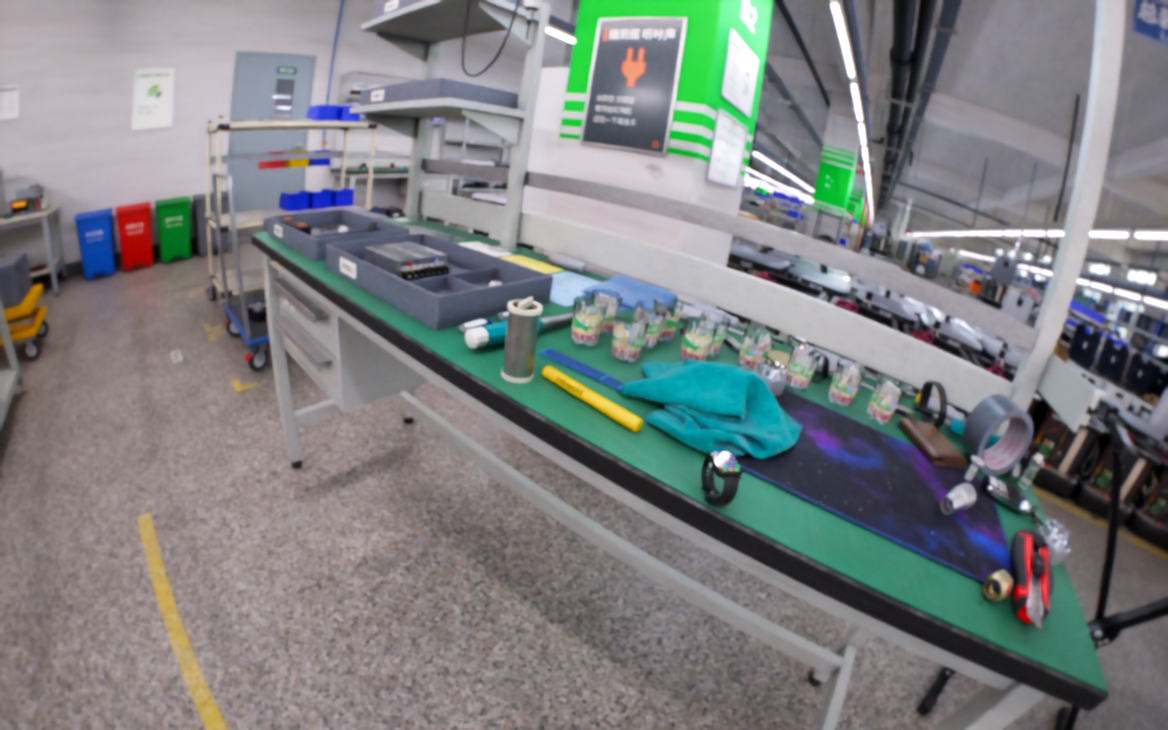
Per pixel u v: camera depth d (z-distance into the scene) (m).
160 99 2.737
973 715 0.247
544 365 0.584
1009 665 0.200
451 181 5.461
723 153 1.856
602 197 0.999
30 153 1.862
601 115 1.866
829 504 0.384
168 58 2.610
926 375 0.655
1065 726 0.464
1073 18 1.945
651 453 0.439
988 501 0.393
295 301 0.956
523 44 6.038
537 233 1.149
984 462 0.452
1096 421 1.628
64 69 1.826
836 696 0.676
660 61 1.623
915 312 3.169
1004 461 0.450
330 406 1.438
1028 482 0.409
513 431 0.567
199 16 2.640
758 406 0.511
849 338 0.742
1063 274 0.438
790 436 0.486
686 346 0.648
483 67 5.706
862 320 0.718
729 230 0.839
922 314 2.975
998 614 0.239
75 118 2.109
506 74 6.072
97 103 2.231
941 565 0.304
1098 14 0.267
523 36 0.926
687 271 0.924
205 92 3.088
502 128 1.007
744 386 0.502
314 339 1.010
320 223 1.204
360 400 1.007
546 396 0.513
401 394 1.575
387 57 4.549
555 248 1.125
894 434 0.540
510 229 1.147
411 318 0.661
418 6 0.840
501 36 5.669
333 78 4.159
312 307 0.925
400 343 0.619
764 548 0.345
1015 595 0.238
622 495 0.480
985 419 0.449
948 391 0.630
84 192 2.451
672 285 0.954
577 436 0.453
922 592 0.276
